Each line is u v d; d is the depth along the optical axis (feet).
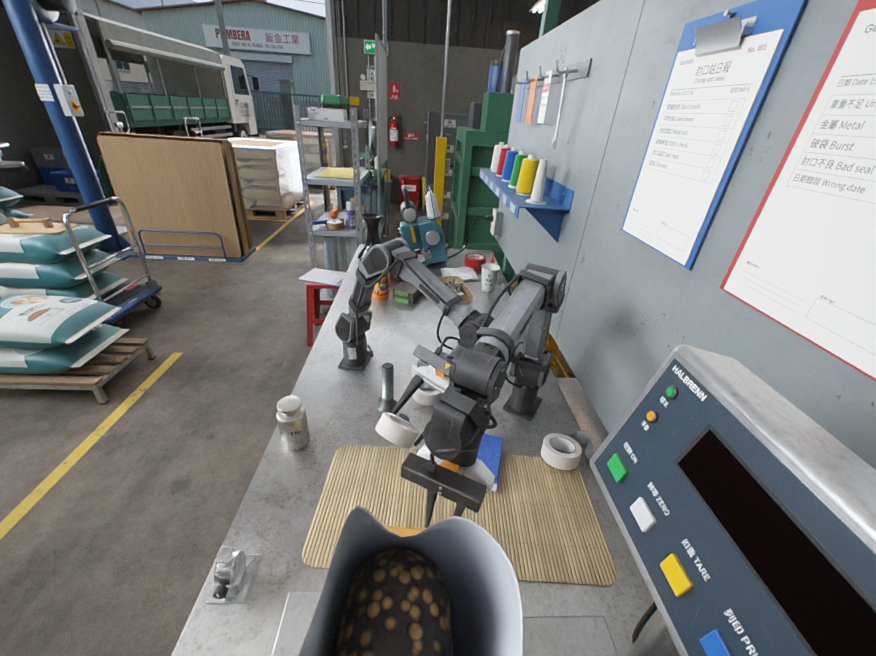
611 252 2.723
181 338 8.751
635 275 2.417
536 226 4.455
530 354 2.865
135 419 6.514
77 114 11.035
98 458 5.783
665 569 0.891
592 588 2.027
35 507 5.055
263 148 16.364
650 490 0.999
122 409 6.695
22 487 5.293
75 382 6.518
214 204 12.220
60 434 6.135
